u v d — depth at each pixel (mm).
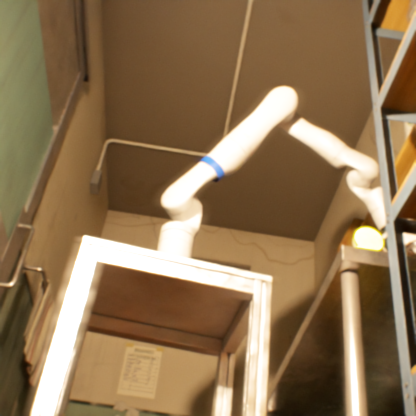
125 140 3496
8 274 1849
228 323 1506
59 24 2006
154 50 2976
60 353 1128
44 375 1089
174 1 2751
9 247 1813
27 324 2348
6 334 2079
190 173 1622
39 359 2257
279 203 3808
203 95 3173
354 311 1236
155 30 2884
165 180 3741
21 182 1872
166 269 1292
